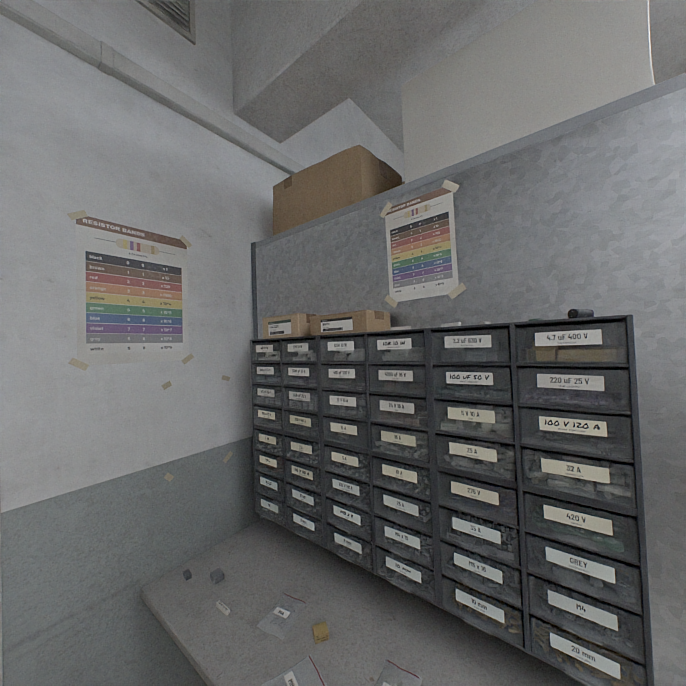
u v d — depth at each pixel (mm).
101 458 850
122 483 885
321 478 808
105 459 857
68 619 782
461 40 1563
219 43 1196
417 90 825
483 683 579
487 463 562
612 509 448
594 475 459
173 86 1017
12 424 720
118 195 908
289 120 1274
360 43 959
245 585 840
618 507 444
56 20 785
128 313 914
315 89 1125
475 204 708
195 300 1078
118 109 918
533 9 657
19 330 736
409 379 647
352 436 823
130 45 950
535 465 554
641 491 428
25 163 756
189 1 1096
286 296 1119
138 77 930
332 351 848
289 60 1017
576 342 471
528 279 643
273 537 1047
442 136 784
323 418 807
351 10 863
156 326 973
